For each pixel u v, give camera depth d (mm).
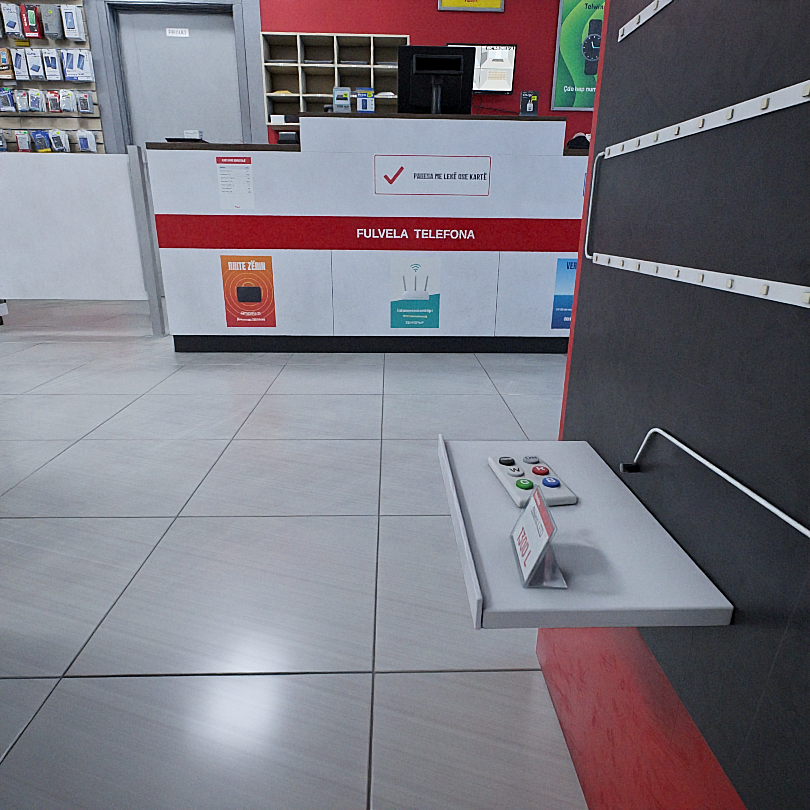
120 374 2323
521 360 2631
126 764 668
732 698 342
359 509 1262
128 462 1490
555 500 453
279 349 2724
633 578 364
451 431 1735
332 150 2435
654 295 442
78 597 960
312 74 3929
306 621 908
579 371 616
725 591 349
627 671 519
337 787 643
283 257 2574
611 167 528
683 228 399
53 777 651
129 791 636
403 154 2448
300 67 3717
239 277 2596
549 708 752
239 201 2489
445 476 513
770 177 308
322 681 791
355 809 620
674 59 411
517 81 4008
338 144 2428
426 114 2399
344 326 2687
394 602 956
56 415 1835
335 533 1164
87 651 840
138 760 673
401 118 2403
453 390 2154
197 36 3941
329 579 1015
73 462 1486
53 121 3979
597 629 594
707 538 368
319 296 2637
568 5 3860
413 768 667
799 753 286
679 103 404
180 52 3969
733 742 341
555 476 491
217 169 2444
